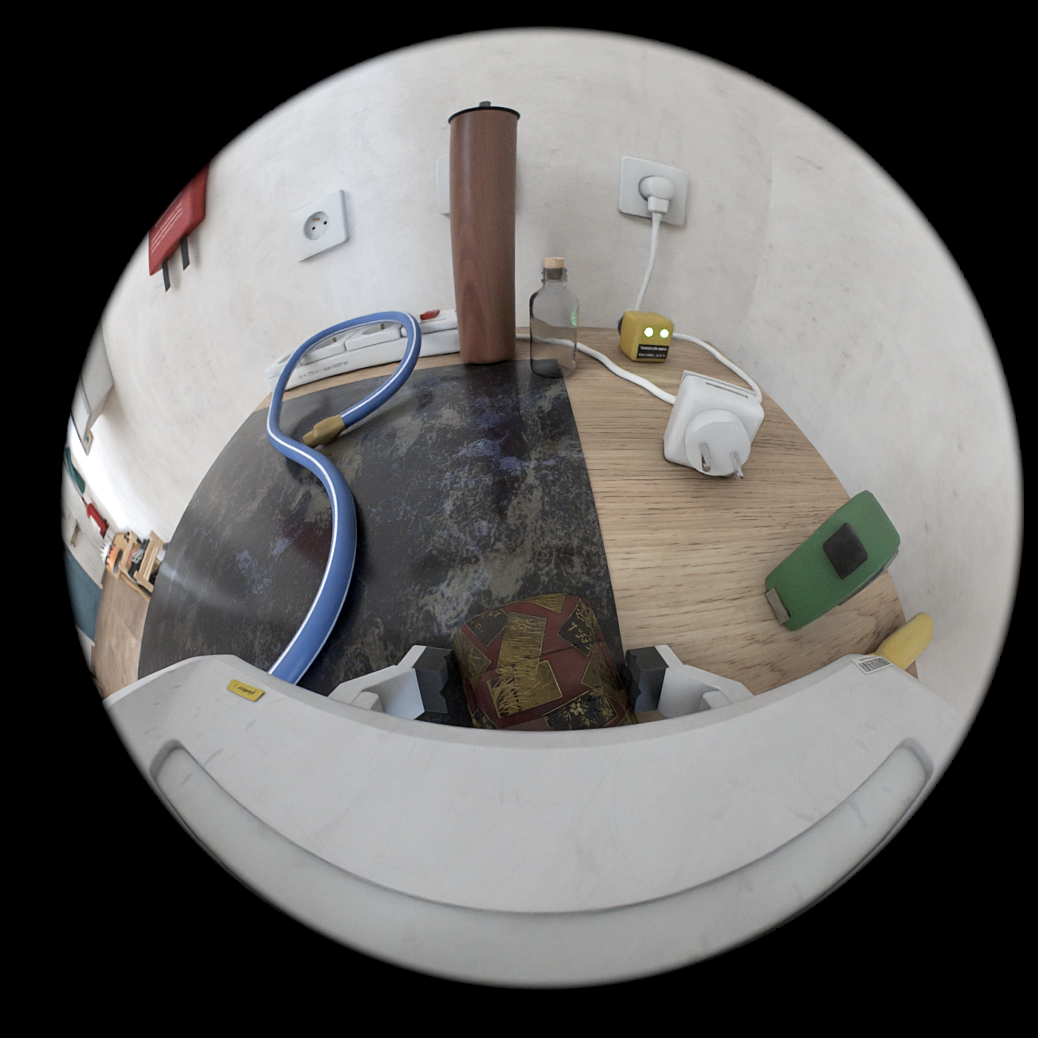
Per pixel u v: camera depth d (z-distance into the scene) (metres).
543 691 0.077
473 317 0.218
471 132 0.086
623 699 0.083
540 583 0.126
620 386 0.236
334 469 0.152
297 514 0.148
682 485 0.164
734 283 0.275
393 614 0.115
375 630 0.109
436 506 0.152
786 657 0.097
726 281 0.275
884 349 0.114
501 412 0.206
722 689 0.061
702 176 0.158
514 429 0.193
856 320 0.135
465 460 0.174
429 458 0.176
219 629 0.093
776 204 0.149
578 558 0.134
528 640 0.087
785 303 0.230
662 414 0.211
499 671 0.082
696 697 0.067
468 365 0.260
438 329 0.256
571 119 0.115
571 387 0.232
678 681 0.073
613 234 0.244
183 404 0.273
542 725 0.071
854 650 0.090
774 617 0.111
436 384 0.238
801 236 0.148
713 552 0.136
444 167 0.155
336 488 0.142
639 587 0.125
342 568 0.115
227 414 0.340
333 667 0.096
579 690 0.078
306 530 0.141
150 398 0.203
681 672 0.074
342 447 0.187
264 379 0.319
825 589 0.085
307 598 0.115
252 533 0.137
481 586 0.125
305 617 0.098
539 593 0.123
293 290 0.231
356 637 0.106
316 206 0.144
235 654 0.087
